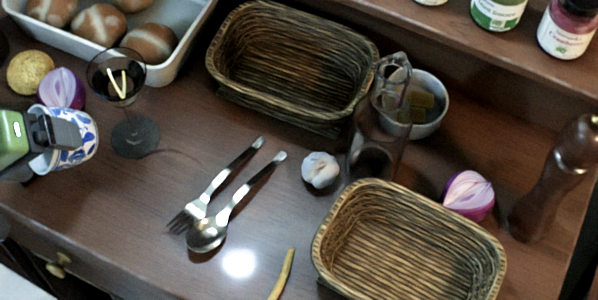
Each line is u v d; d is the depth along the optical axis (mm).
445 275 1010
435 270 1013
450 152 1108
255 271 1012
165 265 1011
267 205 1059
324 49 1159
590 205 1321
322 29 1135
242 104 1131
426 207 993
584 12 811
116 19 1142
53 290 1544
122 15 1156
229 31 1128
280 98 1136
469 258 1003
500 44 892
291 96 1138
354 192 1001
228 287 1000
